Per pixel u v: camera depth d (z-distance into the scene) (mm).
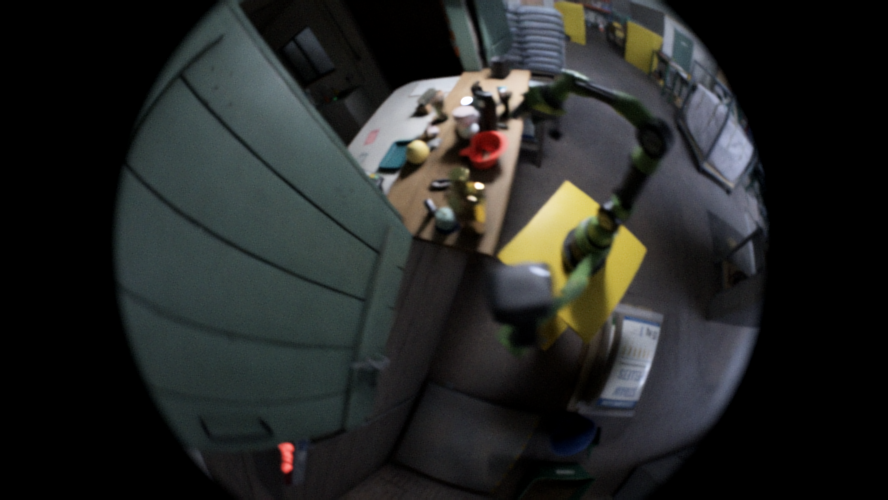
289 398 229
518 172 1783
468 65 987
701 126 753
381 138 1000
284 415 207
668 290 987
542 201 1616
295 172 254
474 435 1002
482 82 943
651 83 1853
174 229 88
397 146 925
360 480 669
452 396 1163
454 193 440
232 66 93
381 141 988
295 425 221
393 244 514
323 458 420
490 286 250
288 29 999
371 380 470
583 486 438
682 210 1118
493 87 897
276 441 166
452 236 623
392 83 1871
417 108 958
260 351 200
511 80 897
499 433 969
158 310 56
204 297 128
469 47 859
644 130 191
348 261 393
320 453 412
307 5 749
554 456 803
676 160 1282
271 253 232
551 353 1176
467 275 1557
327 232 335
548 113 392
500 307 225
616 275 587
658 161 203
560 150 1760
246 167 175
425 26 1139
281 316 246
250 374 172
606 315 551
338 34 1204
